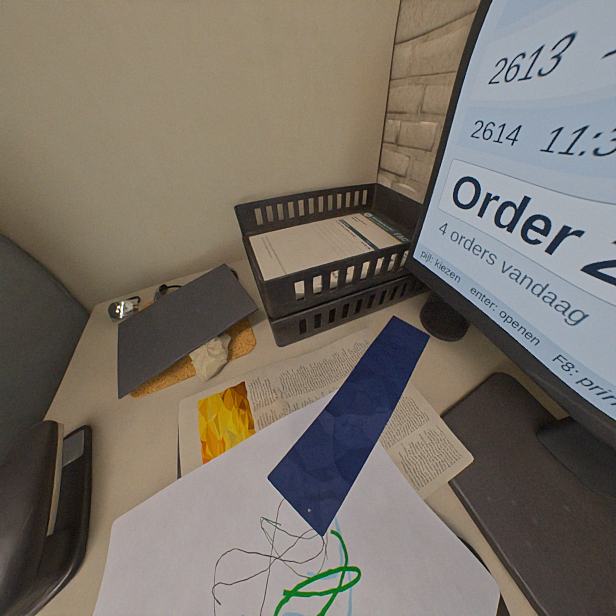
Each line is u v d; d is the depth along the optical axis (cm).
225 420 22.3
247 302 31.9
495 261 16.1
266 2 25.6
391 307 36.9
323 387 26.4
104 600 13.9
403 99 37.8
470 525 16.4
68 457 19.7
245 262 47.8
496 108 12.1
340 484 18.5
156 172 34.4
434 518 15.9
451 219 18.7
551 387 14.1
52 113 24.4
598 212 9.6
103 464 20.2
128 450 21.4
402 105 38.6
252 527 15.7
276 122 37.3
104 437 22.2
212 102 31.3
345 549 14.6
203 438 21.2
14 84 22.5
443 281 22.0
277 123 37.5
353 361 28.8
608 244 9.6
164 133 31.3
